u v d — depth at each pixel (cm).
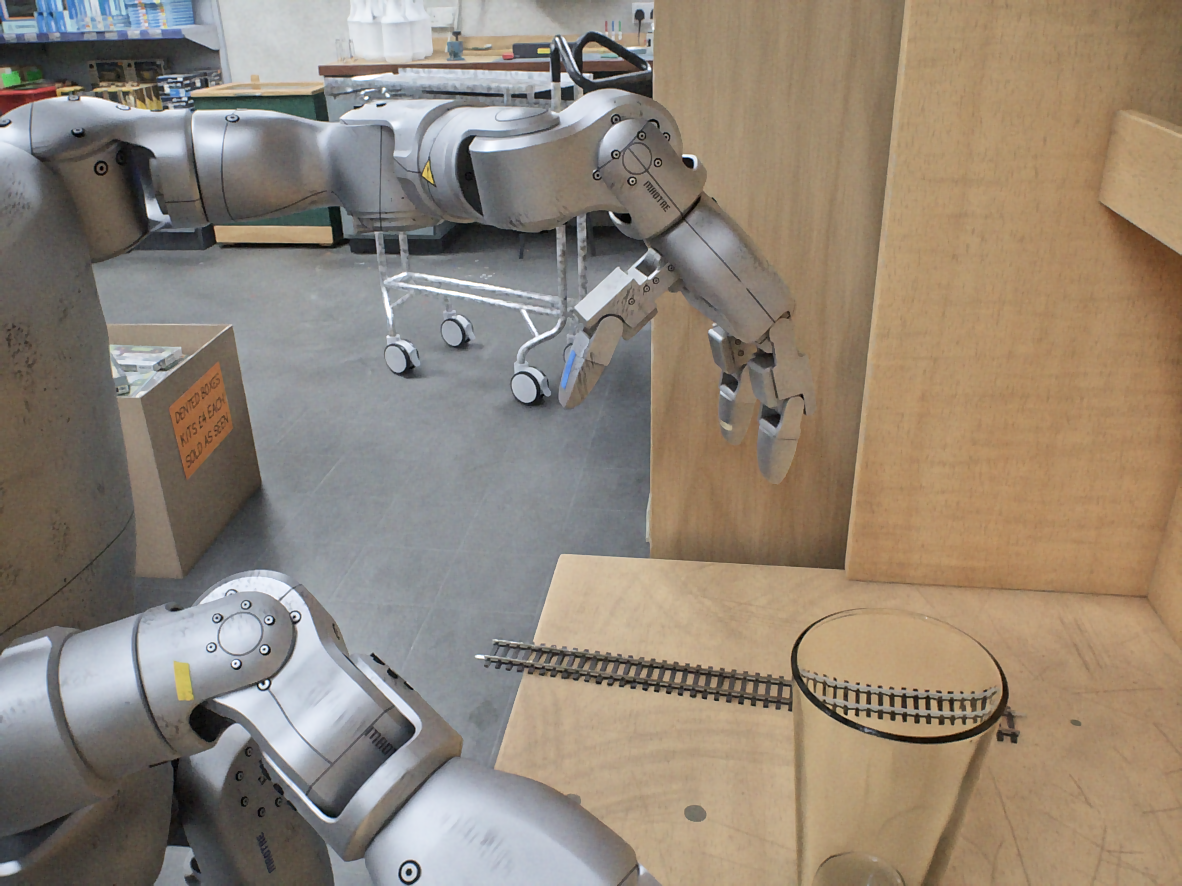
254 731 35.8
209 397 228.7
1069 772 55.2
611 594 72.3
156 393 205.3
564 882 33.3
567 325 368.8
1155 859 49.6
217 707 36.4
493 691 181.6
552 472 260.7
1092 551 69.2
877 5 59.6
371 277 434.7
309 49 493.3
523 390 299.9
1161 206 50.1
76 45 506.4
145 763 37.0
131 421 201.8
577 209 48.1
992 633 66.9
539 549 226.1
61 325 48.5
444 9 473.0
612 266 440.9
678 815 53.2
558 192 47.2
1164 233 49.6
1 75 482.4
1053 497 67.9
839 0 59.8
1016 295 62.3
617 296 51.8
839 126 63.0
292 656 37.0
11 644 37.1
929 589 71.9
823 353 69.7
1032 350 63.6
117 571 55.8
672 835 52.0
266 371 333.3
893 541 71.2
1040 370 64.1
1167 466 65.7
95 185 53.5
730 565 75.4
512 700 179.3
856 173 64.1
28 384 46.3
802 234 66.3
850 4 59.8
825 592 71.9
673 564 75.8
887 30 60.1
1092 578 70.2
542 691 62.7
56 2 464.8
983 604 70.0
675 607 70.7
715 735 58.7
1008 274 61.8
